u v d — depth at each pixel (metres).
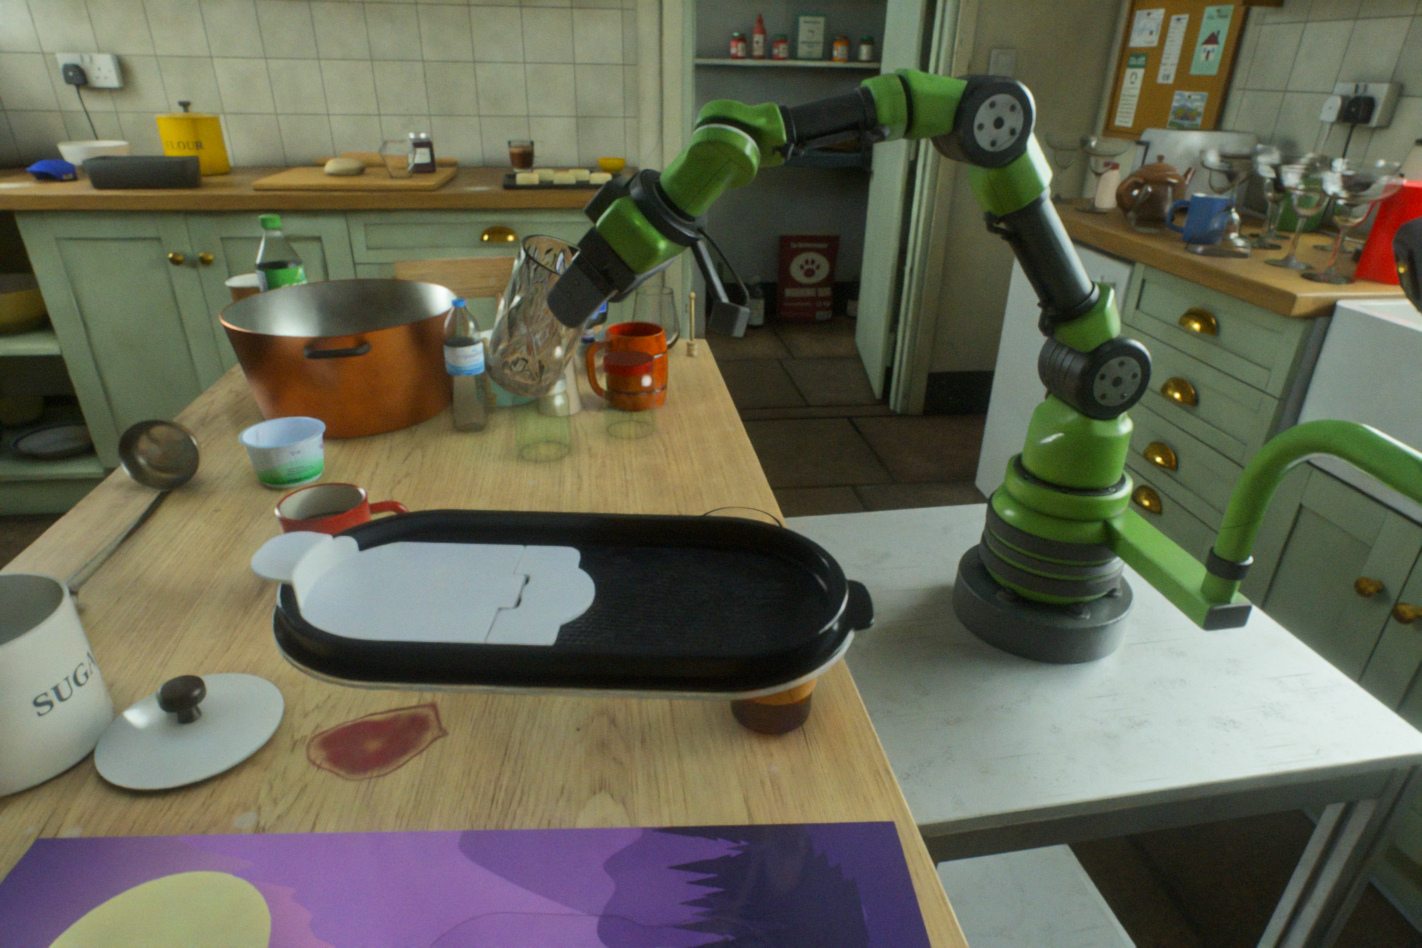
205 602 0.797
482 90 2.644
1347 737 0.756
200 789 0.594
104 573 0.837
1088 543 0.805
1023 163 0.665
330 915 0.505
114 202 2.107
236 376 1.356
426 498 0.995
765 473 2.865
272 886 0.522
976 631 0.880
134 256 2.210
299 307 1.285
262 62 2.529
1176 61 2.517
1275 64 2.164
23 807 0.576
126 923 0.497
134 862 0.535
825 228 4.502
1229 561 0.670
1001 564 0.853
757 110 0.626
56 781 0.597
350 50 2.546
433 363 1.170
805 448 3.056
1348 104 1.890
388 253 2.286
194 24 2.463
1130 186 1.973
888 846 0.560
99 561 0.818
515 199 2.234
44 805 0.578
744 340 4.221
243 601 0.800
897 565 1.005
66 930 0.493
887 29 3.513
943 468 2.928
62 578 0.827
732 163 0.632
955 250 3.097
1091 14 2.790
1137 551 0.764
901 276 4.116
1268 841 1.528
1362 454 0.532
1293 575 1.521
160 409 2.399
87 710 0.612
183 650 0.732
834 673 0.725
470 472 1.059
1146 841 1.525
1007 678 0.822
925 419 3.330
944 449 3.074
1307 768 0.723
